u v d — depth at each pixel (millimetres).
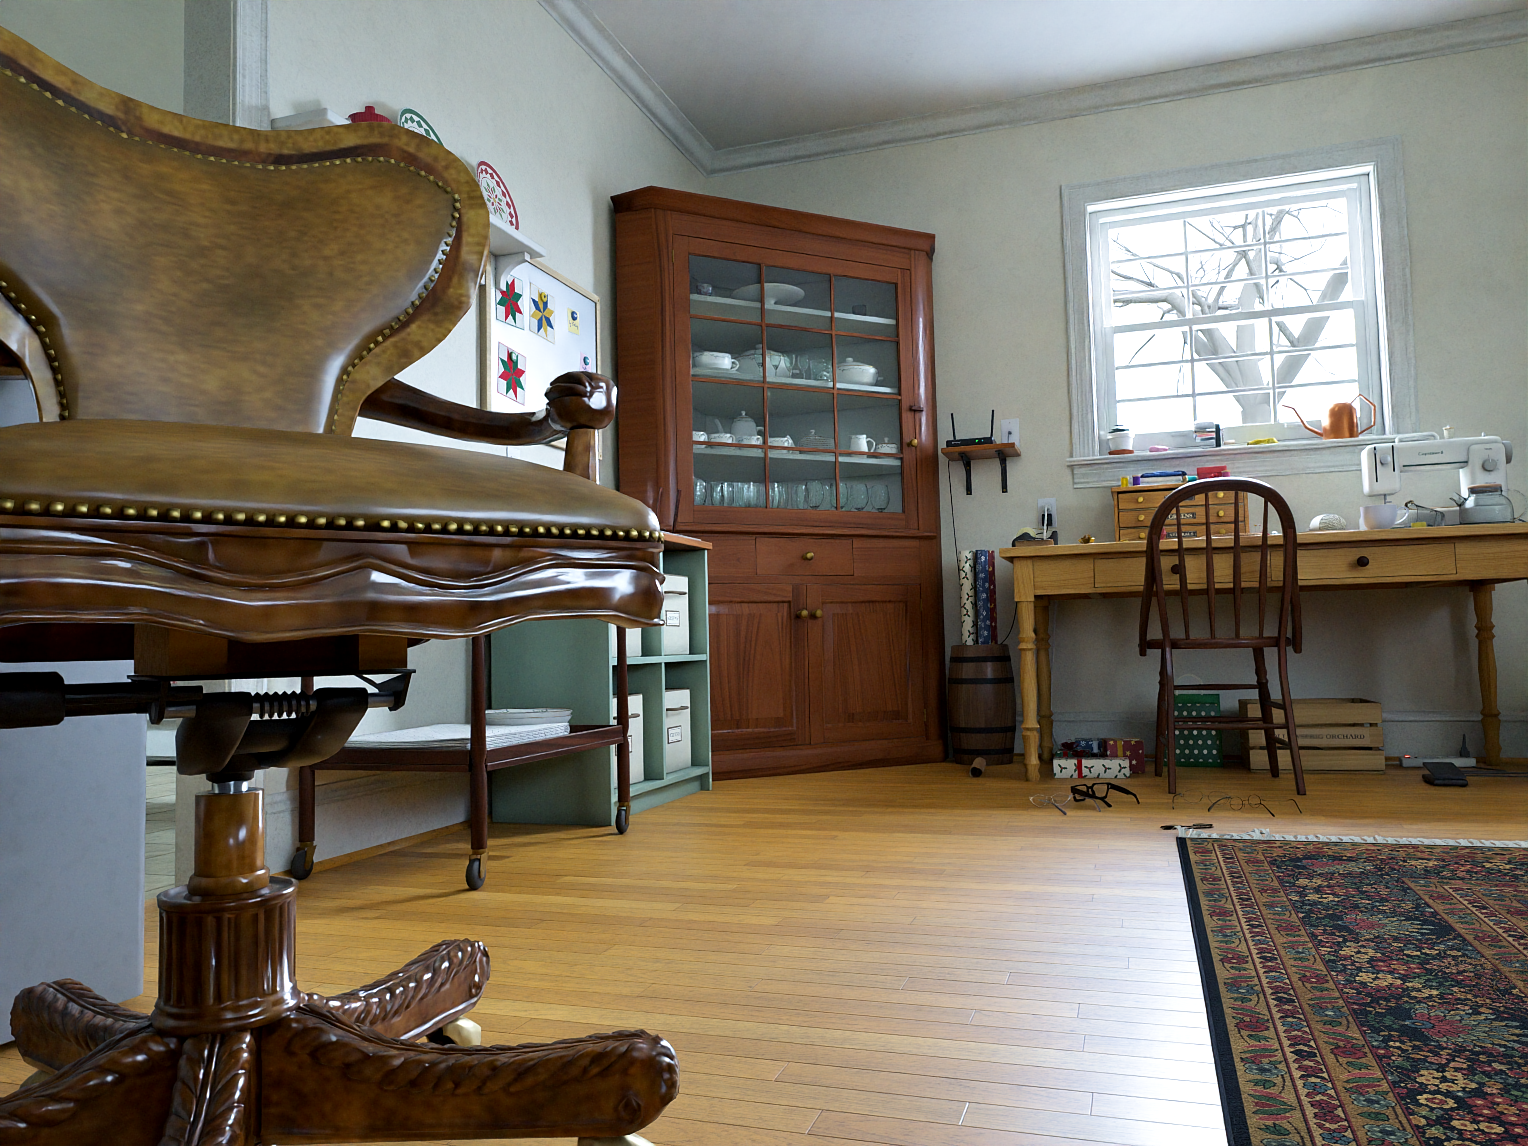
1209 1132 1045
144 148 1086
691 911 1962
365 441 772
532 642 3019
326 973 1634
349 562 669
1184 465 4194
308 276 1137
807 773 3983
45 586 587
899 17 3826
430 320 1187
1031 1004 1422
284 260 1130
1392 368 3992
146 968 1683
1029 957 1630
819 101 4407
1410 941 1648
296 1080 917
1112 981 1508
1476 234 3937
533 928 1869
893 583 4217
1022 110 4436
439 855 2557
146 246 1057
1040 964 1594
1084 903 1951
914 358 4332
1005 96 4402
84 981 1423
